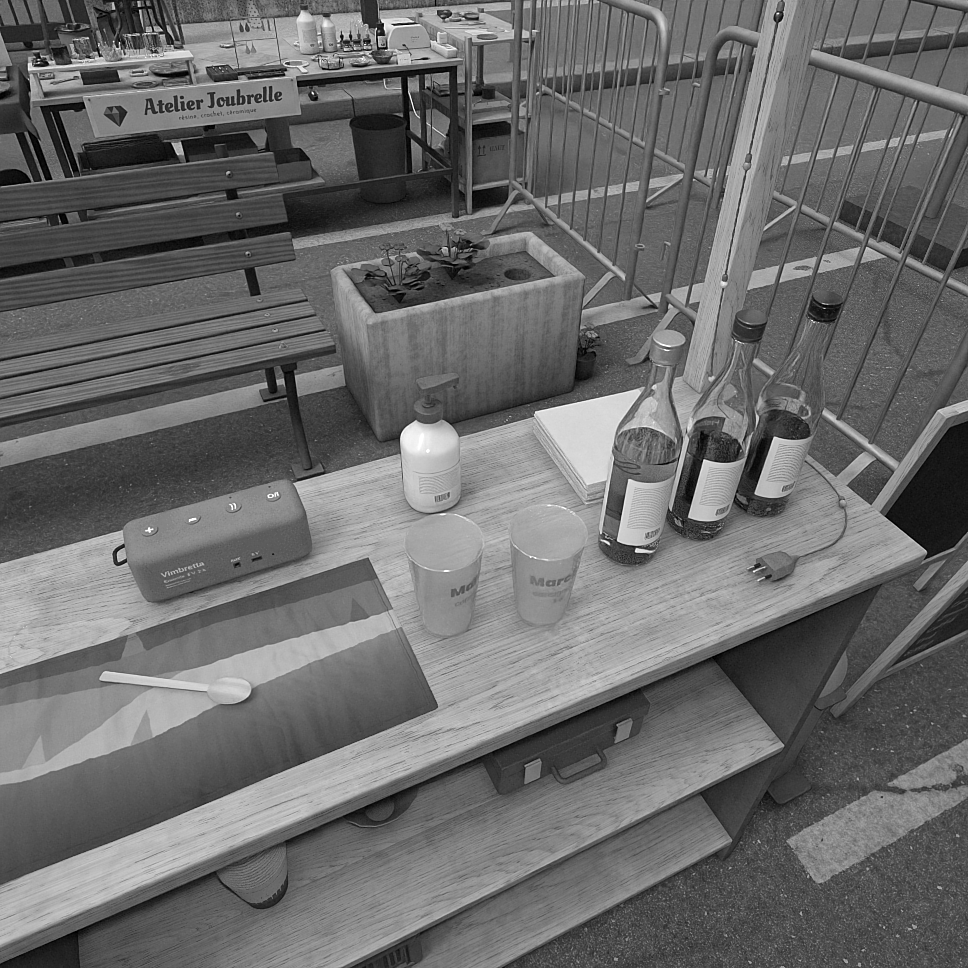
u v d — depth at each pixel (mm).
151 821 647
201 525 804
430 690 748
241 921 1008
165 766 684
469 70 3506
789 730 1191
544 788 1152
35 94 2911
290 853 1075
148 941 988
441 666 770
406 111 4151
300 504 838
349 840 1089
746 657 1243
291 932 999
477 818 1116
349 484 977
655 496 800
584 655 783
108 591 837
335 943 990
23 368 2018
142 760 688
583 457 974
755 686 1242
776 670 1178
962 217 3787
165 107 3041
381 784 678
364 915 1016
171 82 3048
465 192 3915
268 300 2320
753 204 954
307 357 2123
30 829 640
